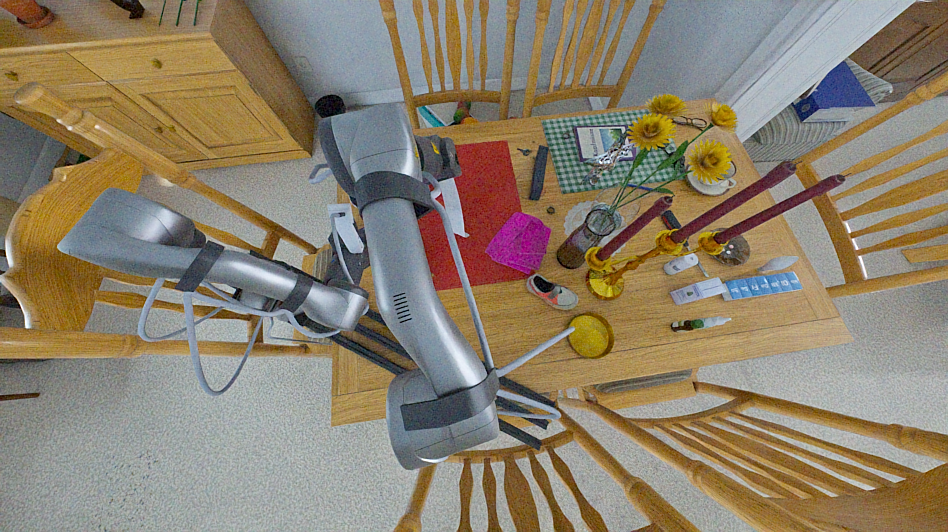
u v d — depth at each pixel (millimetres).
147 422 1287
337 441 1268
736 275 750
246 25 1332
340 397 642
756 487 459
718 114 446
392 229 178
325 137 196
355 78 1778
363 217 193
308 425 1289
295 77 1719
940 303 1508
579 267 753
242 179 1734
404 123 203
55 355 439
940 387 1367
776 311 718
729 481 419
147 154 583
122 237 247
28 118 1300
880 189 1750
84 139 1439
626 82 1106
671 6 1222
